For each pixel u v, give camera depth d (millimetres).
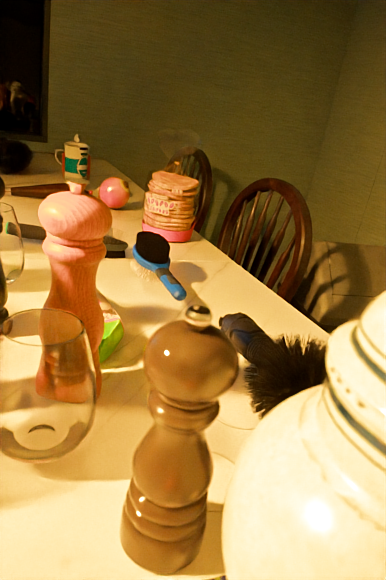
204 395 234
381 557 156
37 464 359
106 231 371
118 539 309
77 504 330
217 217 2329
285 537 177
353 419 174
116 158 2014
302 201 1189
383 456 162
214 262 898
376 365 171
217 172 2220
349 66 2166
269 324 664
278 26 2020
